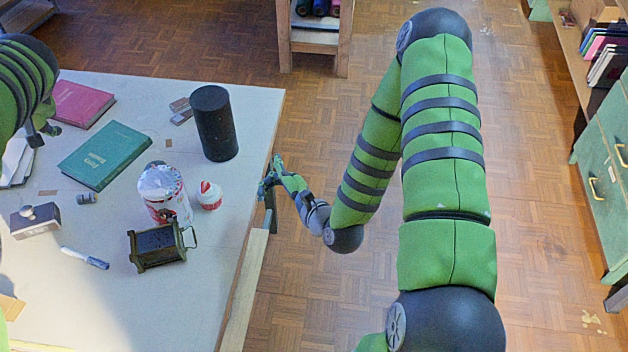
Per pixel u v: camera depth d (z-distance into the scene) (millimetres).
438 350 435
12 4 2758
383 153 732
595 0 2539
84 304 1015
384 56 2800
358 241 829
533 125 2421
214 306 1009
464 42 612
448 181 502
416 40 615
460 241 469
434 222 482
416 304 462
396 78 669
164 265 1073
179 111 1337
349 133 2395
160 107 1412
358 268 1908
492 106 2515
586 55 2476
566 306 1798
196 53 2834
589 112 2246
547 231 2013
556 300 1814
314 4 2626
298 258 1939
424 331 443
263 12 3114
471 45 626
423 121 551
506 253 1946
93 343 961
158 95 1447
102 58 2810
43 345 959
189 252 1094
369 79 2666
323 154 2305
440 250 469
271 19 3060
